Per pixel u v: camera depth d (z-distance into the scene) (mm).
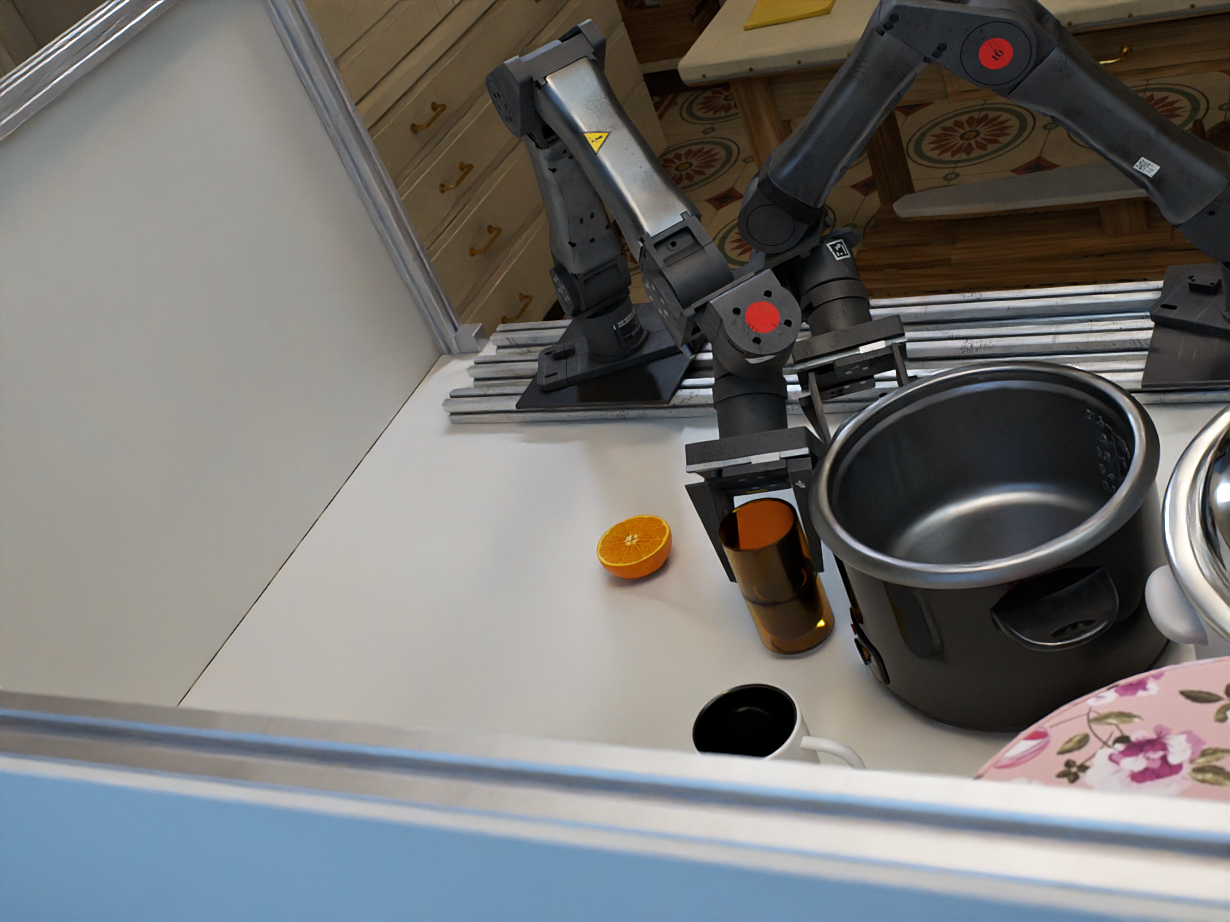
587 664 1316
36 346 1322
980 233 2905
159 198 1448
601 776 426
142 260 1429
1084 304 1446
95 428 1378
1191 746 676
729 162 4046
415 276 1767
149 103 1438
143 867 532
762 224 1333
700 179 4023
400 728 467
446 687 1353
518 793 429
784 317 1139
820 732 1166
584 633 1350
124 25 1382
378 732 469
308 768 467
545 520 1504
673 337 1251
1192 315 1347
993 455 1213
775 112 2557
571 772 430
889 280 2913
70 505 1352
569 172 1406
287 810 457
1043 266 2778
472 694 1334
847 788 392
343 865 470
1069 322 1466
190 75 1485
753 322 1136
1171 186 1233
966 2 1201
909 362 1491
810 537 1191
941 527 1225
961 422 1194
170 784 483
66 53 1316
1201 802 354
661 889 407
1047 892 349
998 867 358
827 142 1263
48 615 1330
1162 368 1318
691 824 399
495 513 1542
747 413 1191
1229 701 692
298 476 1618
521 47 3384
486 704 1318
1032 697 1068
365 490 1659
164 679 1449
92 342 1376
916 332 1496
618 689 1278
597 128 1243
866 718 1162
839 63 2376
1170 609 923
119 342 1403
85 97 1371
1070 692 1066
